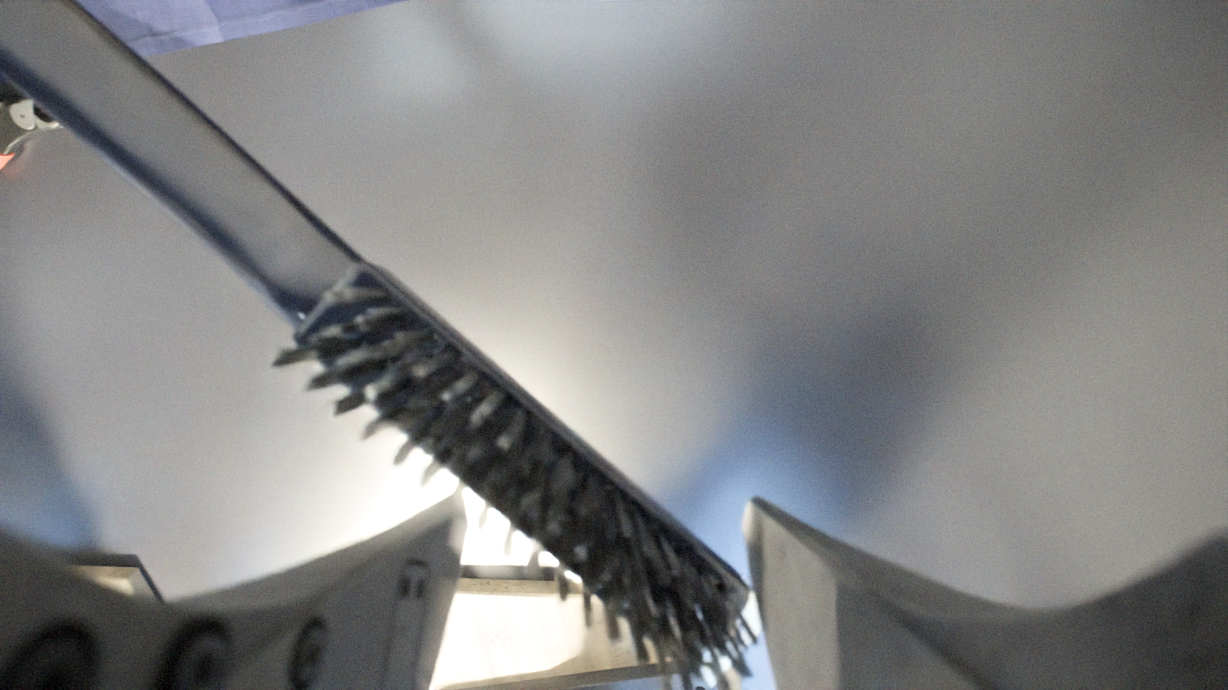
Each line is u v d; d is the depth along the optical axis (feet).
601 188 0.953
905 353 0.997
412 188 0.999
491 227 1.008
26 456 1.420
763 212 0.933
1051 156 0.843
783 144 0.887
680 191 0.937
